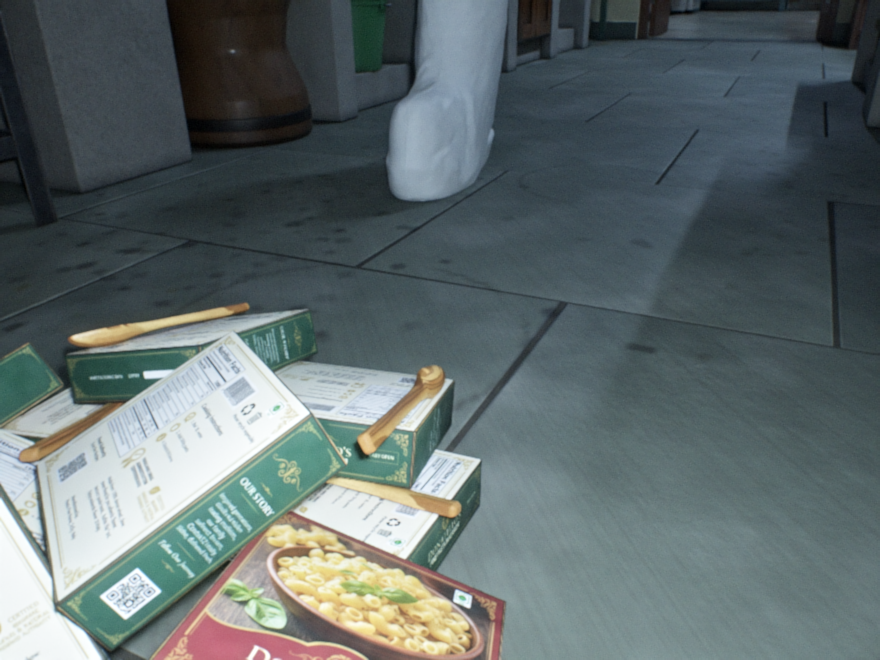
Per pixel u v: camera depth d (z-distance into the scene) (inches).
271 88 63.04
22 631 11.82
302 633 11.48
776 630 15.86
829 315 30.49
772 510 19.41
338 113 73.85
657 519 19.17
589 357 27.40
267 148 63.05
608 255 37.48
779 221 42.09
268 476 12.82
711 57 128.10
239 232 42.01
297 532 14.06
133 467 13.83
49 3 45.41
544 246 38.91
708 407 24.09
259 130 63.22
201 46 61.13
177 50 63.14
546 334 29.23
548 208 45.27
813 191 47.96
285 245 39.80
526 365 26.92
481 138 51.97
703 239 39.48
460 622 13.21
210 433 13.71
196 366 16.20
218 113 61.94
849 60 120.23
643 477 20.79
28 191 42.23
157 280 35.35
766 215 43.17
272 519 13.14
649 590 16.96
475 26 48.75
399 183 46.12
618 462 21.45
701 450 21.92
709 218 42.84
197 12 59.41
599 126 70.09
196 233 41.98
